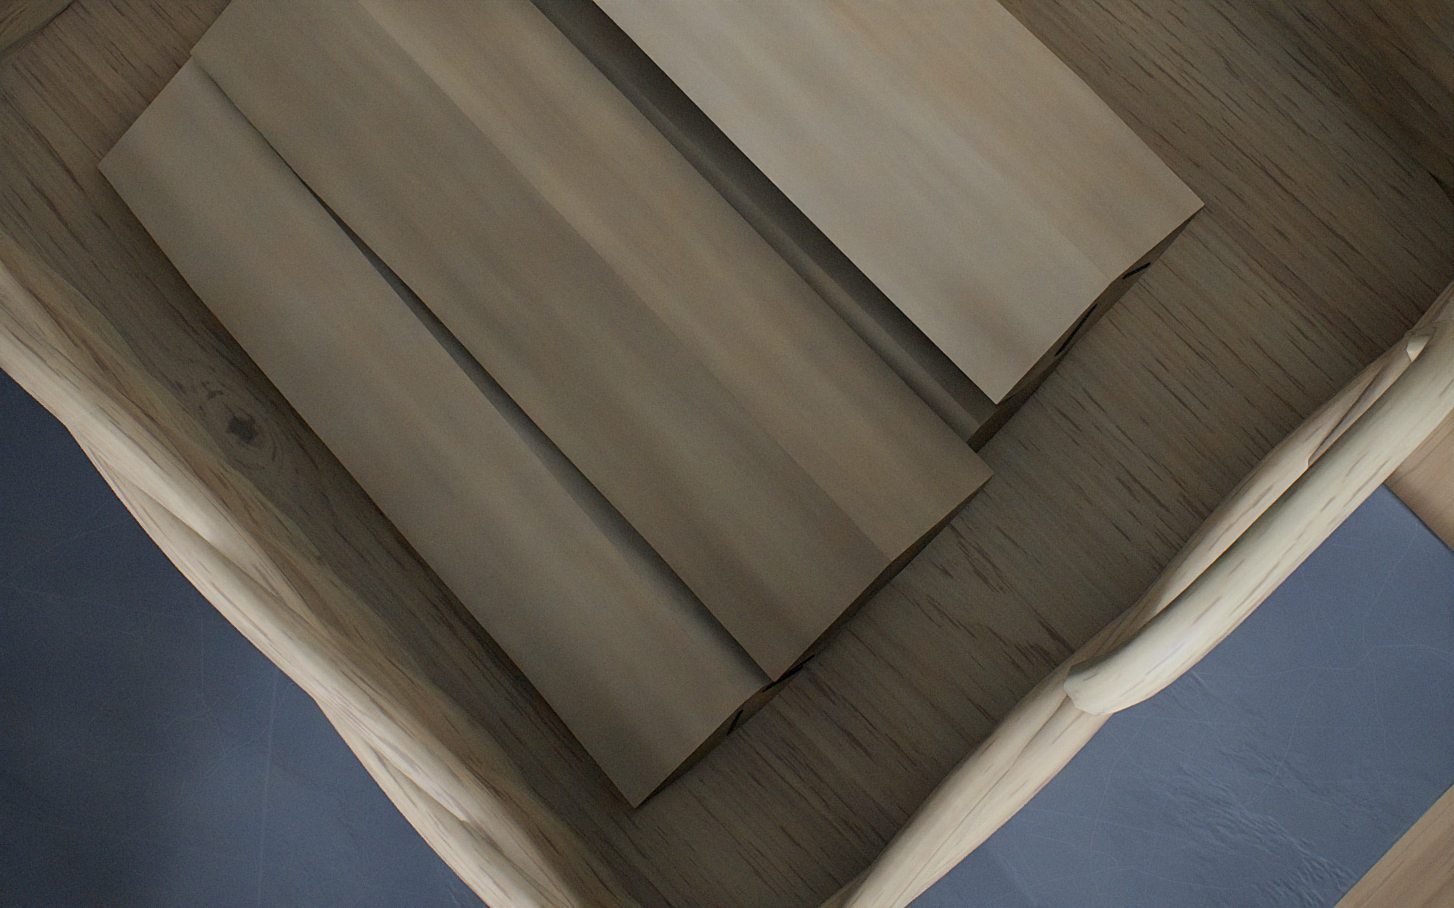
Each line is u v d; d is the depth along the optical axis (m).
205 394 1.019
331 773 0.997
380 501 0.983
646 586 0.953
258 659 1.007
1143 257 0.956
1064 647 0.993
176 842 0.992
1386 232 1.026
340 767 0.997
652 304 0.948
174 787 0.997
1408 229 1.026
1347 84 1.031
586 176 0.966
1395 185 1.030
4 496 1.022
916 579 0.999
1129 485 1.006
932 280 0.957
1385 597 1.005
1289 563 0.705
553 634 0.965
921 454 0.952
